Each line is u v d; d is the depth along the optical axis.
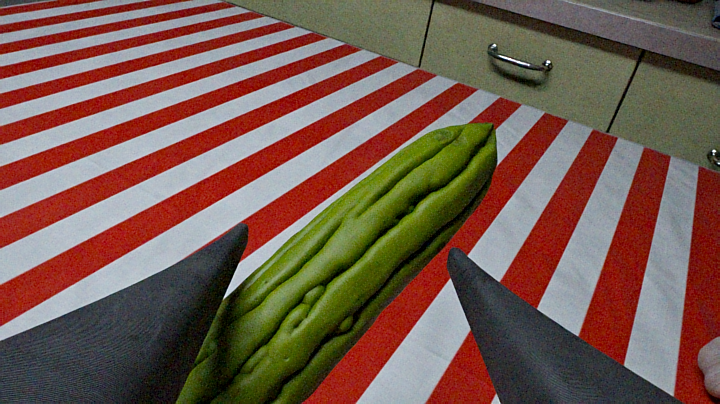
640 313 0.422
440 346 0.363
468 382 0.341
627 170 0.635
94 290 0.360
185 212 0.445
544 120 0.727
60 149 0.496
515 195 0.547
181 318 0.098
